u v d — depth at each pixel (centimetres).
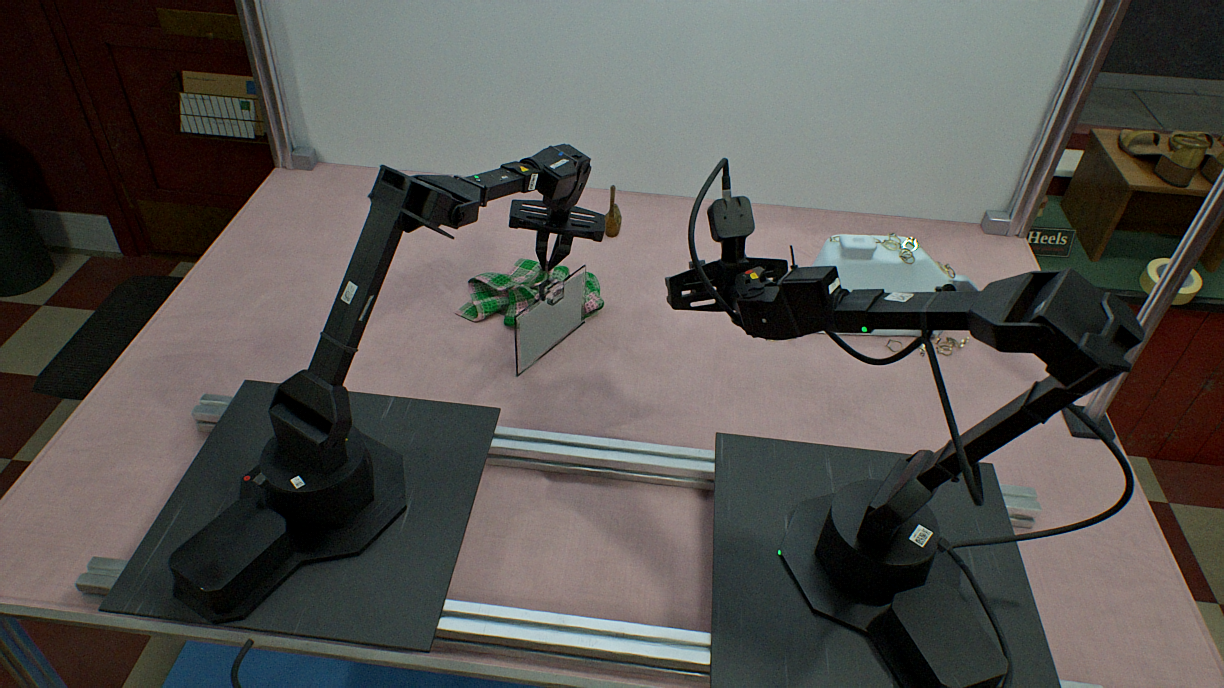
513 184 113.5
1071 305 73.1
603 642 96.6
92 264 287.9
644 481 119.1
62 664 182.5
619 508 115.9
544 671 98.0
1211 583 207.9
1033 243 211.8
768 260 104.7
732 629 97.7
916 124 161.5
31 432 231.0
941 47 151.8
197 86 248.2
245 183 270.3
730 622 98.4
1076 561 112.1
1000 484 116.3
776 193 174.4
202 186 273.0
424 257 158.1
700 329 145.2
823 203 174.6
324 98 172.9
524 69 163.7
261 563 97.7
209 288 148.9
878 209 173.9
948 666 89.5
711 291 95.2
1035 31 148.3
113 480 116.7
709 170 172.8
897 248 138.1
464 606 99.4
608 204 174.2
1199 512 224.2
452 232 164.6
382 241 97.7
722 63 158.3
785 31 153.2
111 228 284.9
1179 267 110.8
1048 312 71.4
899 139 163.8
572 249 161.7
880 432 128.4
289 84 171.8
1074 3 144.7
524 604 104.4
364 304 98.6
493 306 144.8
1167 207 214.1
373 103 172.3
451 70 165.7
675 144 170.0
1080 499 120.0
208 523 99.8
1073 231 210.2
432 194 97.7
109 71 248.9
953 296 81.0
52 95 256.1
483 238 163.4
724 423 128.7
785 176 171.7
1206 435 230.0
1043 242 211.6
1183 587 109.8
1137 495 121.0
